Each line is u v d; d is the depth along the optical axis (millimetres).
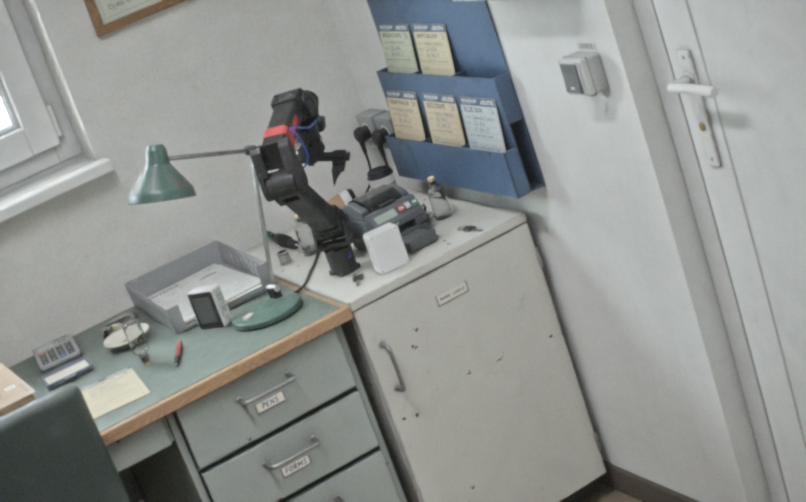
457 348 3246
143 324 3359
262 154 3049
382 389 3174
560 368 3381
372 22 3573
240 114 3673
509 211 3316
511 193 3180
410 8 3361
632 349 3184
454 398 3260
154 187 2949
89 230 3533
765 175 2621
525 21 2976
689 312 2923
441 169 3420
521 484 3375
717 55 2590
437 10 3257
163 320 3335
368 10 3563
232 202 3694
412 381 3205
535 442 3377
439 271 3200
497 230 3253
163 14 3546
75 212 3511
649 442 3297
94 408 3015
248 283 3403
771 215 2657
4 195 3508
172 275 3607
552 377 3374
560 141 3065
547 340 3354
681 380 3062
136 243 3592
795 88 2446
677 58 2689
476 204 3443
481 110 3195
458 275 3223
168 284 3605
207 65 3616
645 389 3210
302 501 3123
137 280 3571
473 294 3247
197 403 2984
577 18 2810
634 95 2769
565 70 2819
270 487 3084
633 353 3187
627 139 2846
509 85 3118
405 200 3346
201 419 2992
